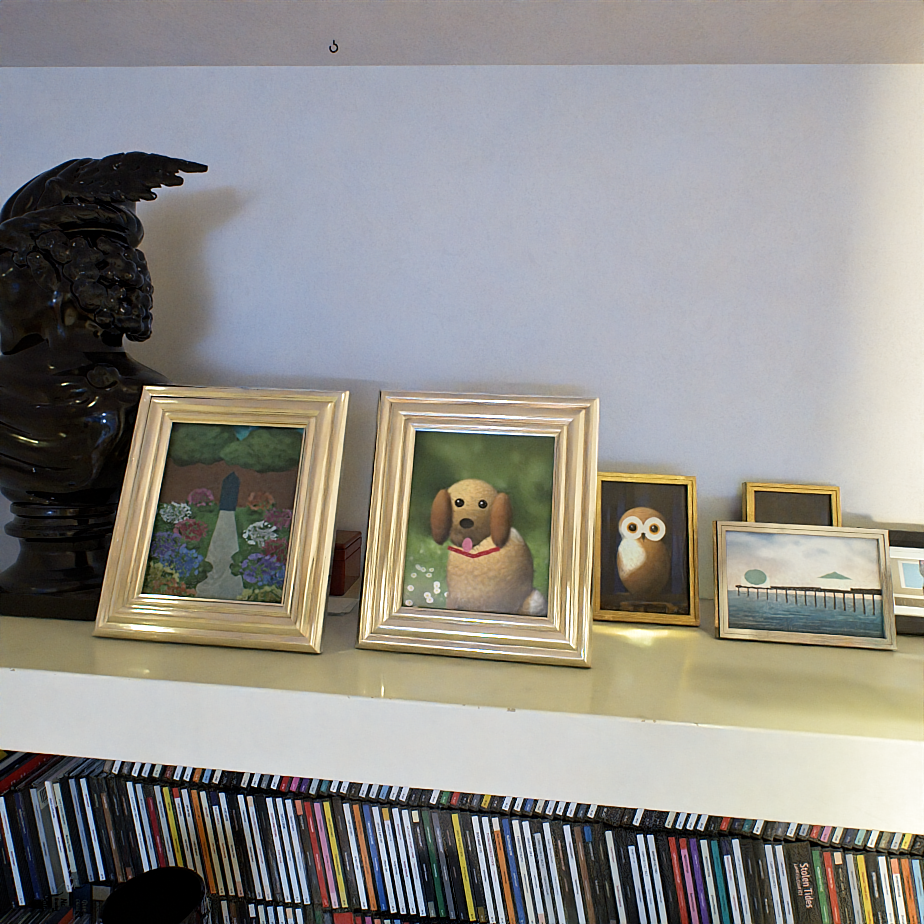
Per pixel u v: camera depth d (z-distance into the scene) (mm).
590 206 703
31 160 756
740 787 392
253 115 730
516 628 484
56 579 552
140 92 740
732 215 691
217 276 744
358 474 743
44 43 701
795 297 690
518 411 511
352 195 725
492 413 513
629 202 699
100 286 550
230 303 745
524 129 705
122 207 574
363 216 726
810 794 389
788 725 396
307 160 727
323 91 721
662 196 696
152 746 424
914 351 683
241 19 644
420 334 728
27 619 535
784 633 560
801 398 696
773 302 692
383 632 492
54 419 531
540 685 443
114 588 497
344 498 746
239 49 696
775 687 458
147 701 423
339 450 516
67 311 550
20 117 754
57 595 540
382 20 635
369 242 727
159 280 751
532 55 682
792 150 682
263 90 727
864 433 692
